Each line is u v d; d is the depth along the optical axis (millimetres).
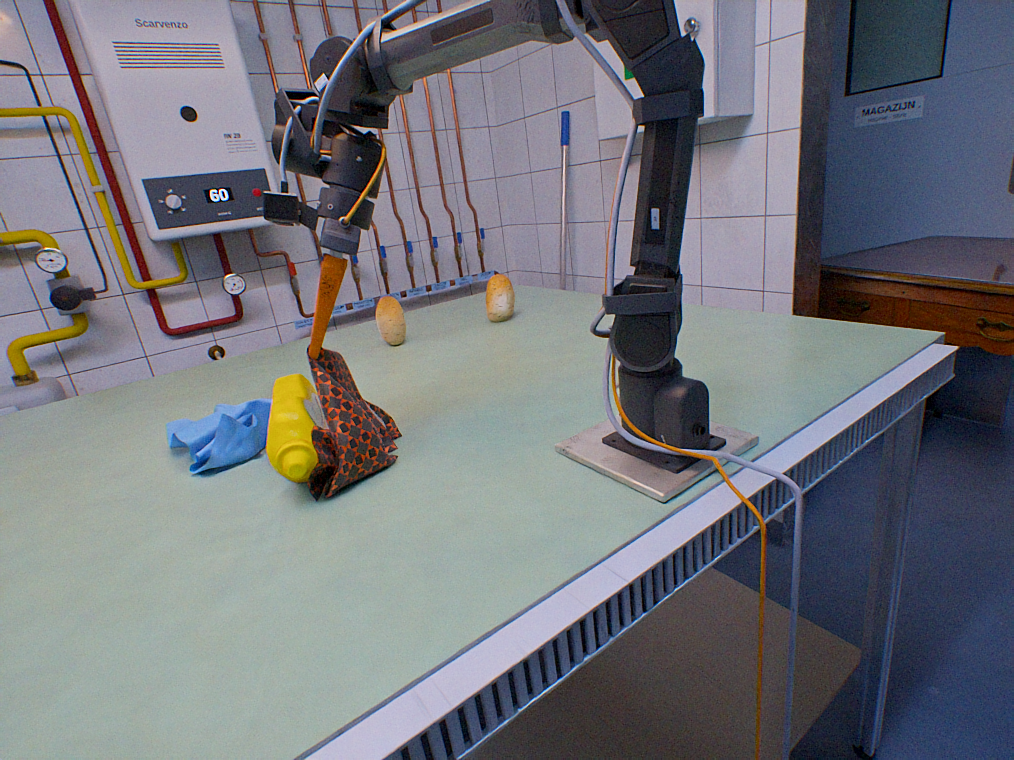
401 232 2032
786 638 1083
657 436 533
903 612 1382
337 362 634
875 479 1934
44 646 408
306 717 321
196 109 1445
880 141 2177
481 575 420
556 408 708
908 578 1485
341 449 561
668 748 909
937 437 2144
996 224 1959
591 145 1831
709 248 1569
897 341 778
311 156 550
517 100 2079
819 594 1472
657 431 531
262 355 1199
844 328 862
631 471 518
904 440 832
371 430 595
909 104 2064
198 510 575
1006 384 2069
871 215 2280
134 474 684
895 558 897
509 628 370
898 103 2091
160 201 1438
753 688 991
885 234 2258
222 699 341
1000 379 2080
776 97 1296
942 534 1629
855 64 2214
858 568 1543
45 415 979
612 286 484
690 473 501
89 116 1489
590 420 660
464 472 578
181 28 1392
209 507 578
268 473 637
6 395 1396
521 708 356
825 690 970
